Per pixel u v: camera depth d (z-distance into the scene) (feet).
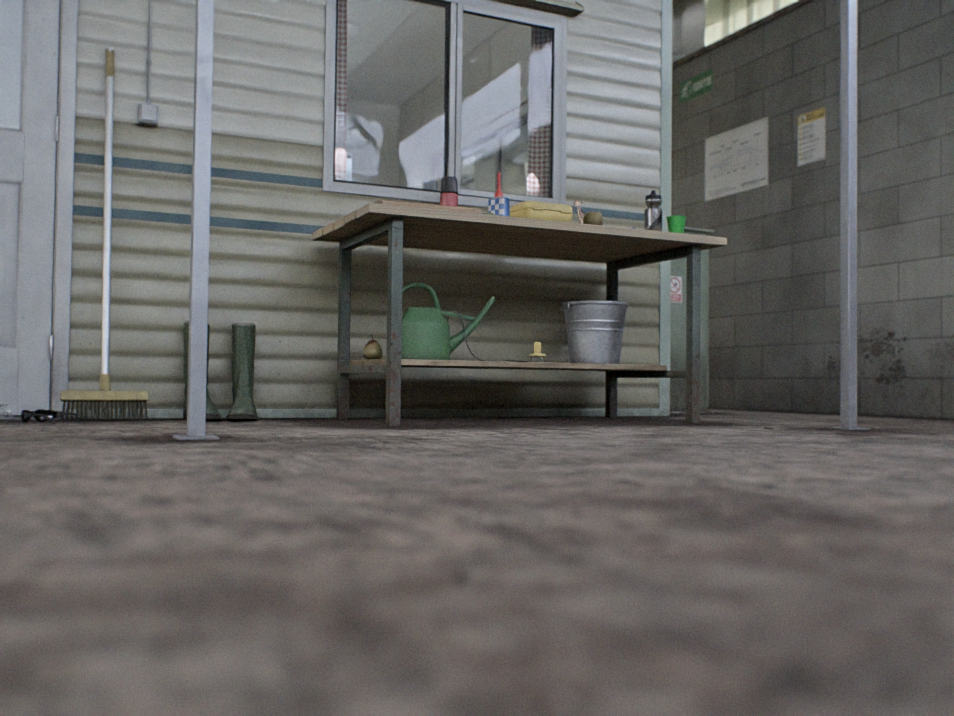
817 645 1.755
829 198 17.071
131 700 1.410
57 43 11.032
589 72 14.223
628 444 7.574
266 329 12.022
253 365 11.484
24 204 10.842
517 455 6.280
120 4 11.361
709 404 20.011
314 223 12.341
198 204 7.648
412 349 11.387
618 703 1.423
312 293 12.311
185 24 11.675
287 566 2.440
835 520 3.403
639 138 14.593
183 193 11.621
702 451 6.875
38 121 10.925
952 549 2.820
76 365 11.055
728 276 19.552
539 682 1.518
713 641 1.774
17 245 10.831
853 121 10.845
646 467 5.488
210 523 3.152
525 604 2.052
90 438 7.507
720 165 19.861
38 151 10.918
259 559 2.530
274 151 12.128
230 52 11.908
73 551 2.614
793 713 1.389
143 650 1.670
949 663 1.651
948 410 14.720
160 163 11.516
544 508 3.633
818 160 17.338
